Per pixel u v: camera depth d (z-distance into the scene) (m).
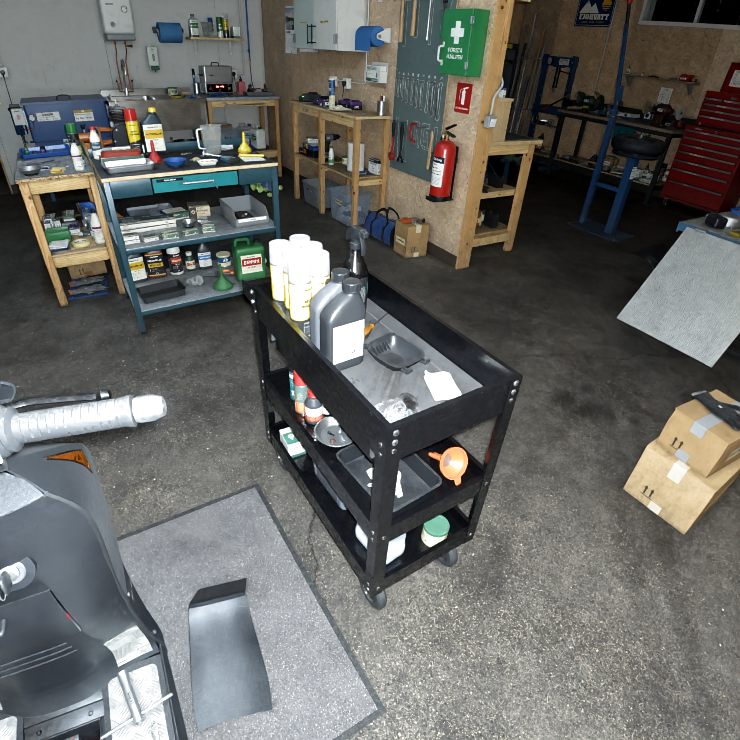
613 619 1.417
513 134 3.594
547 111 6.707
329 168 4.171
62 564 0.700
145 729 0.883
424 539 1.426
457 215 3.426
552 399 2.324
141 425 2.022
